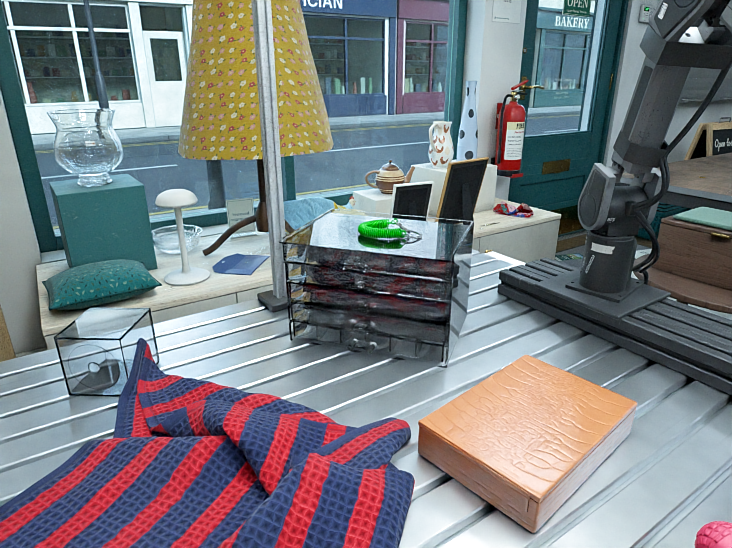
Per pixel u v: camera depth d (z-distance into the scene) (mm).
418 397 576
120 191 1636
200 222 2244
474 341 696
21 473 464
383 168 2312
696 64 549
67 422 541
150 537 396
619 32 3264
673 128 3908
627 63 3346
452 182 2162
